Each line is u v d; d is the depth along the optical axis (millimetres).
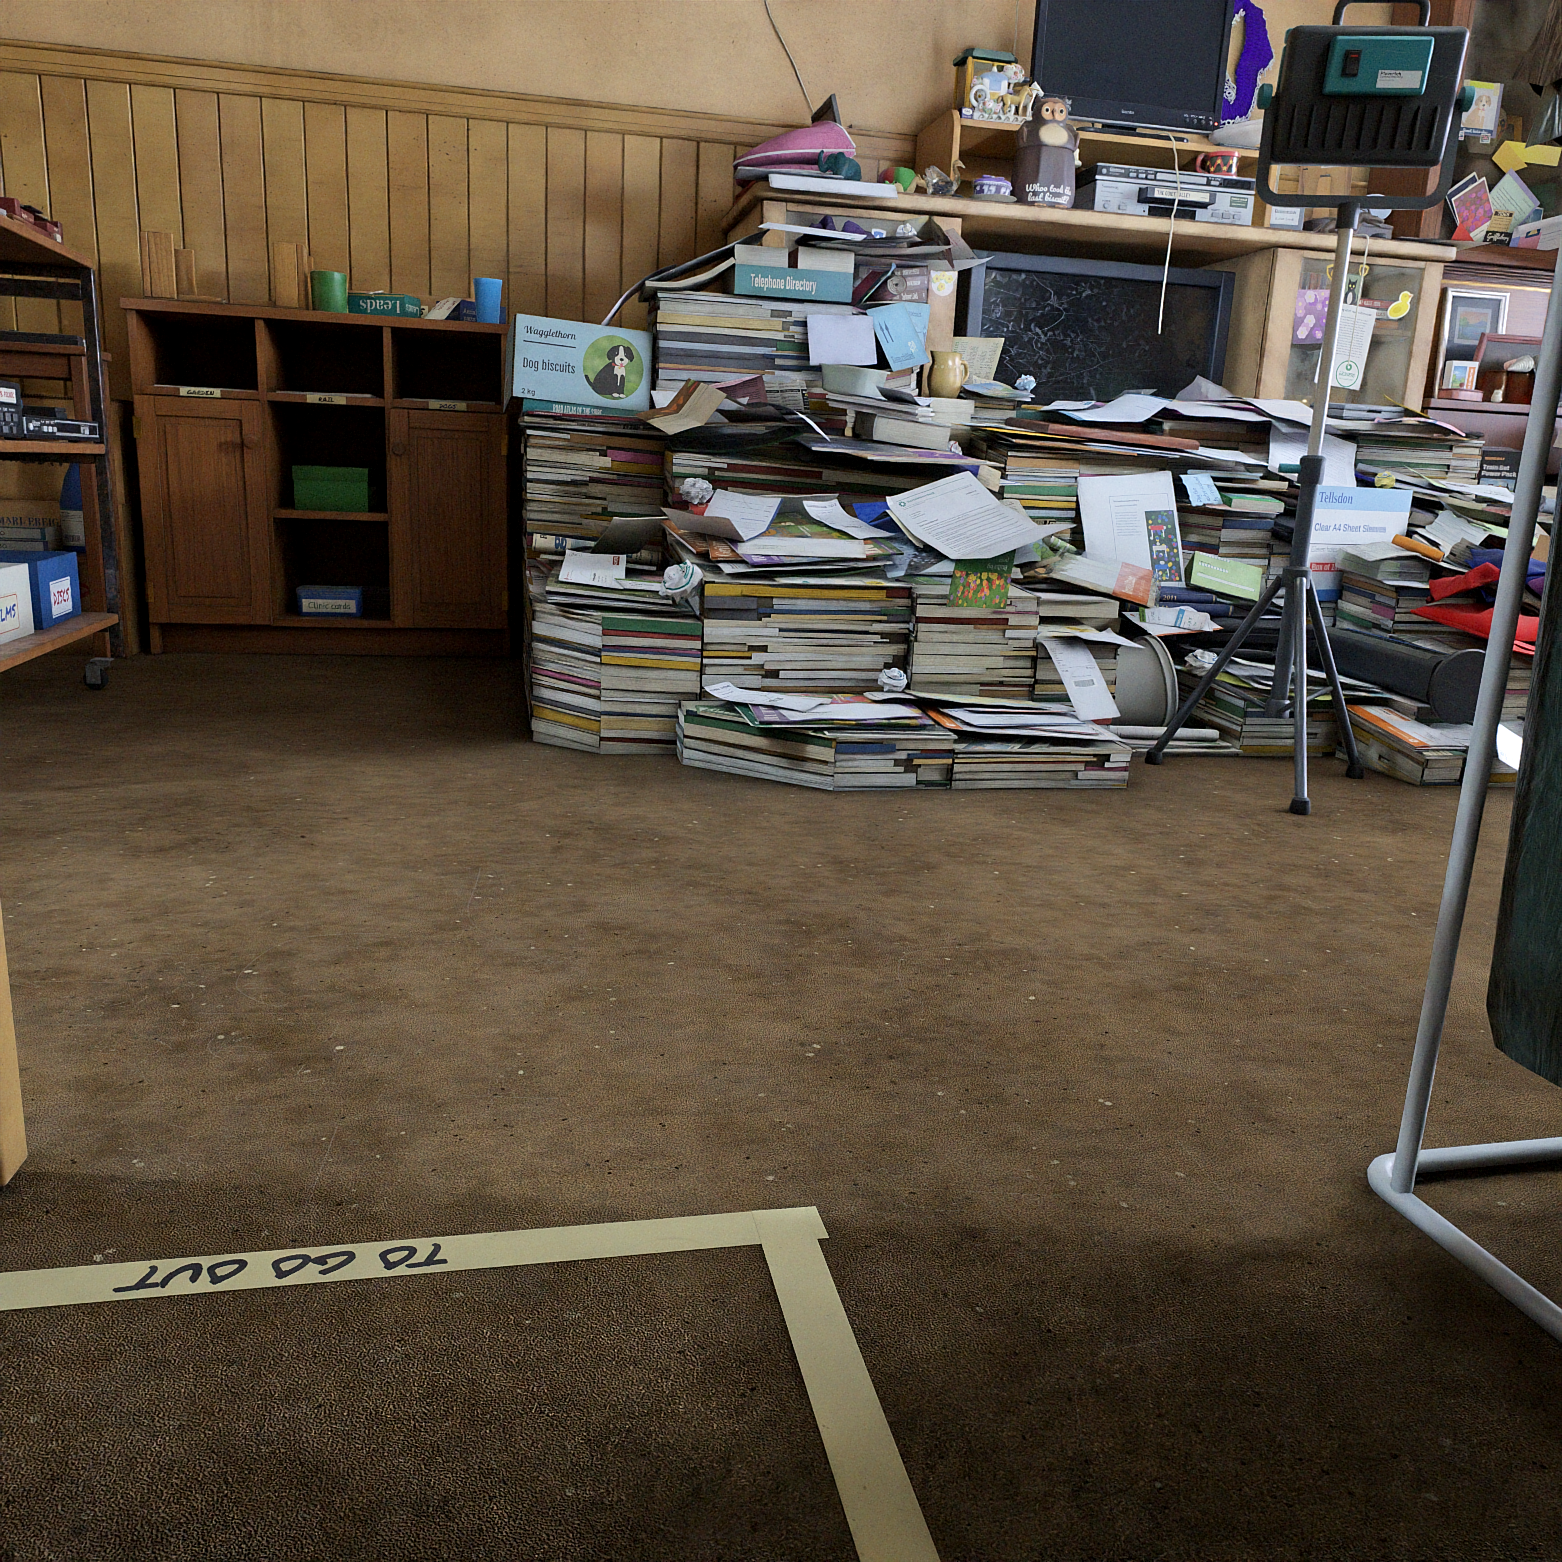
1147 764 2263
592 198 3298
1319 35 1861
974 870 1597
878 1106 985
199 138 3086
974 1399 675
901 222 3112
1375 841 1821
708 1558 569
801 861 1601
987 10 3395
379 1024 1087
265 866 1486
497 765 2031
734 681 2160
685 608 2241
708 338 2762
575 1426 643
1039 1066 1066
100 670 2485
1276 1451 648
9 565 2151
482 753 2109
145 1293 728
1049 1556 578
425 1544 569
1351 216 1931
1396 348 3436
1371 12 3606
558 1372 681
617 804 1830
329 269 3213
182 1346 687
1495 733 786
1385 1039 1152
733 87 3313
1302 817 1938
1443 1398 692
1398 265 3259
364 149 3164
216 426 2858
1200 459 3083
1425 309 3304
